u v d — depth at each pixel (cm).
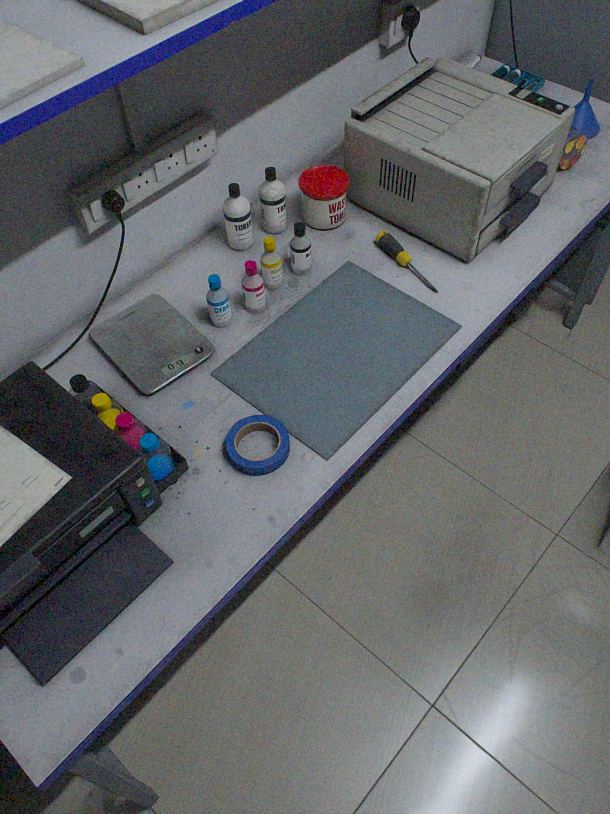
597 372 225.4
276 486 116.3
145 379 128.4
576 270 237.6
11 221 115.9
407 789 155.5
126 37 87.3
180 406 126.8
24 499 97.8
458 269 146.8
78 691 97.3
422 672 170.5
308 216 153.4
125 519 107.3
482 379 224.8
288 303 141.9
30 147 111.3
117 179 124.0
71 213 124.5
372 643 175.0
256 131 150.4
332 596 182.5
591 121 172.5
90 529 101.0
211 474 118.0
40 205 118.6
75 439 103.8
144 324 136.8
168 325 136.5
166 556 107.9
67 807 154.8
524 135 140.5
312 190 148.2
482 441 210.5
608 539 182.5
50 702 96.5
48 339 136.7
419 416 216.5
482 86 152.3
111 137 122.2
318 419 124.0
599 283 234.6
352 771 157.9
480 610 179.4
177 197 142.8
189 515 113.4
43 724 94.8
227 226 147.3
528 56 201.1
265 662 172.8
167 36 87.2
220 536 111.1
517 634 175.5
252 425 121.5
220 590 105.7
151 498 109.5
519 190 139.2
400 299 141.4
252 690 168.8
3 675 98.9
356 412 124.7
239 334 137.1
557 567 185.9
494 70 194.7
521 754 159.2
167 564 107.1
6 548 93.4
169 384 129.9
